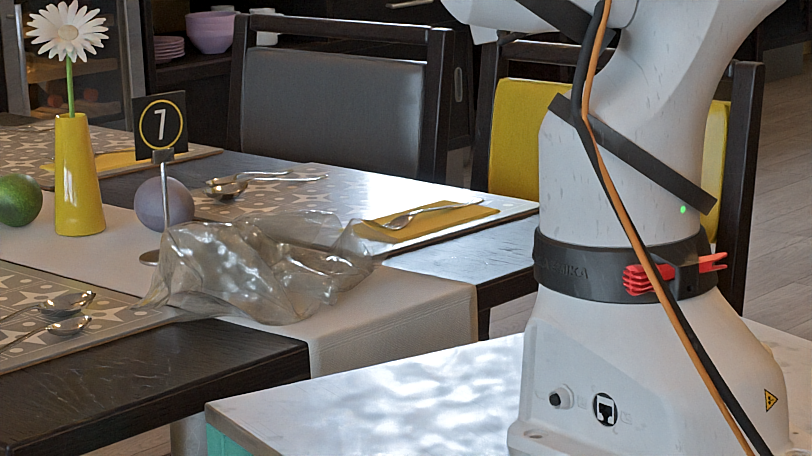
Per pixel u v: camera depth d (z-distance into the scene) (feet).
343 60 8.505
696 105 3.651
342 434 3.916
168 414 4.305
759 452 3.434
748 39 20.839
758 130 6.864
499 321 12.993
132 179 6.776
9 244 5.798
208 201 6.278
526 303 13.430
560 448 3.705
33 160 7.133
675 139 3.641
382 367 4.371
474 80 19.005
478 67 18.925
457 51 16.800
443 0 3.626
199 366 4.476
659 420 3.546
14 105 13.125
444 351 4.481
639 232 3.663
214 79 14.652
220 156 7.163
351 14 15.635
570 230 3.711
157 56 14.391
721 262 6.924
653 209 3.657
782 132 19.755
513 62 18.560
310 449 3.832
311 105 8.653
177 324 4.848
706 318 3.664
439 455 3.771
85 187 5.844
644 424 3.583
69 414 4.153
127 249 5.684
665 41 3.604
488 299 5.181
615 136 3.605
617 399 3.632
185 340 4.700
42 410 4.187
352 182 6.510
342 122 8.520
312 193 6.349
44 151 7.315
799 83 22.988
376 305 4.950
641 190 3.641
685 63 3.591
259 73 8.874
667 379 3.549
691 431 3.525
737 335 3.669
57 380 4.405
